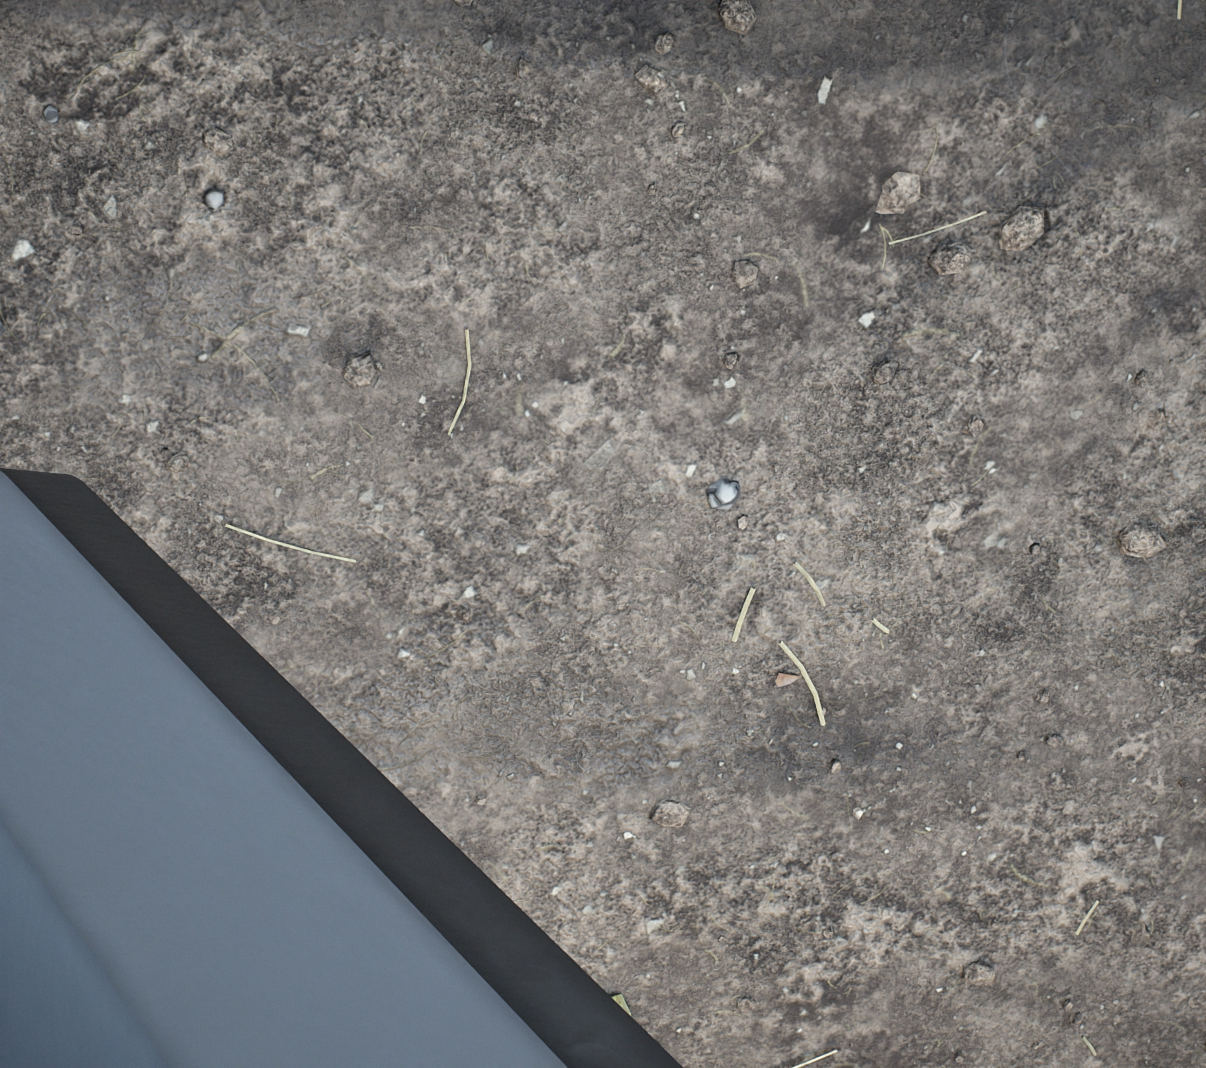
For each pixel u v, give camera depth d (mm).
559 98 1333
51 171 1306
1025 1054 1693
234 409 1385
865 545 1489
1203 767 1607
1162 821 1621
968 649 1536
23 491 54
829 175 1378
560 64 1325
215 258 1343
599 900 1576
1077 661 1553
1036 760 1582
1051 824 1607
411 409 1401
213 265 1345
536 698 1501
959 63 1361
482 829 1539
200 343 1365
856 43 1346
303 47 1298
